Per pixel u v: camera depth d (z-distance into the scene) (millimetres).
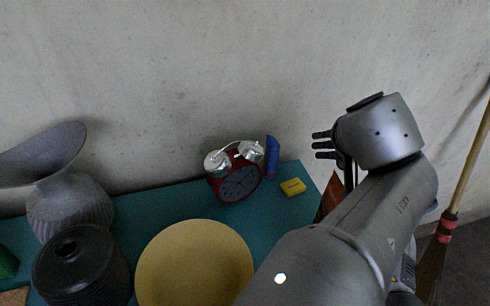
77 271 378
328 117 744
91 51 475
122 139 606
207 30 509
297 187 687
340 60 636
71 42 458
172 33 495
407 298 358
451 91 822
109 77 513
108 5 439
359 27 594
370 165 315
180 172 720
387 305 361
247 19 516
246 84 607
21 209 650
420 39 662
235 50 549
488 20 685
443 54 716
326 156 584
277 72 609
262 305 158
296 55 595
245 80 599
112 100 543
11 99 489
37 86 487
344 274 161
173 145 657
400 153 296
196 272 545
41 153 476
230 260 554
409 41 657
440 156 1055
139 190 719
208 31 510
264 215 646
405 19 614
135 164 661
